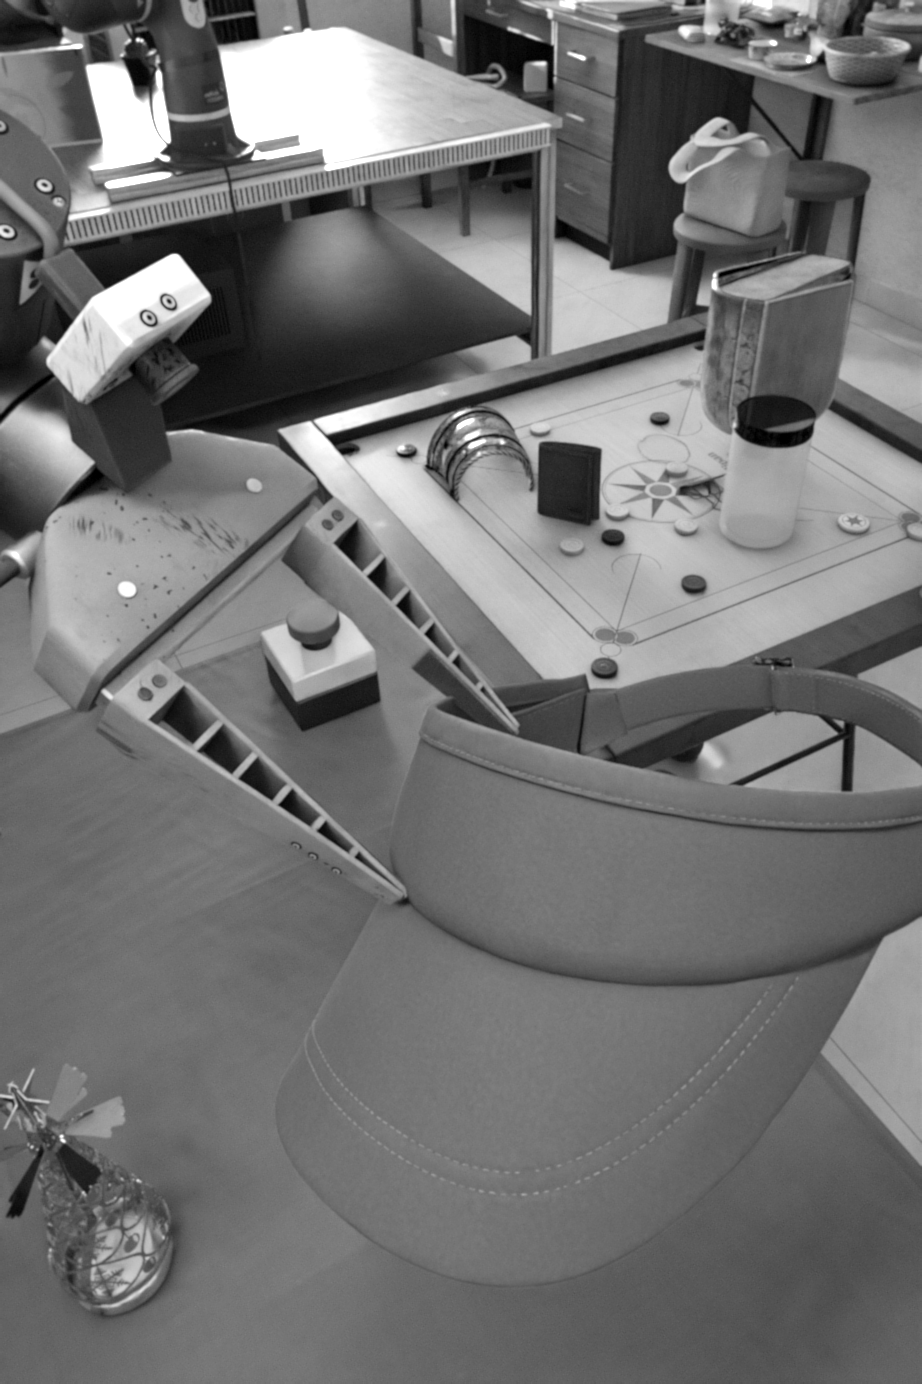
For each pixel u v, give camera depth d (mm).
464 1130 296
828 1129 578
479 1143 293
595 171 3673
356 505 1502
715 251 2795
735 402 1474
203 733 342
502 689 435
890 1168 561
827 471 1566
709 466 1588
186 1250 543
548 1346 505
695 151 2714
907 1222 541
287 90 2838
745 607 1335
